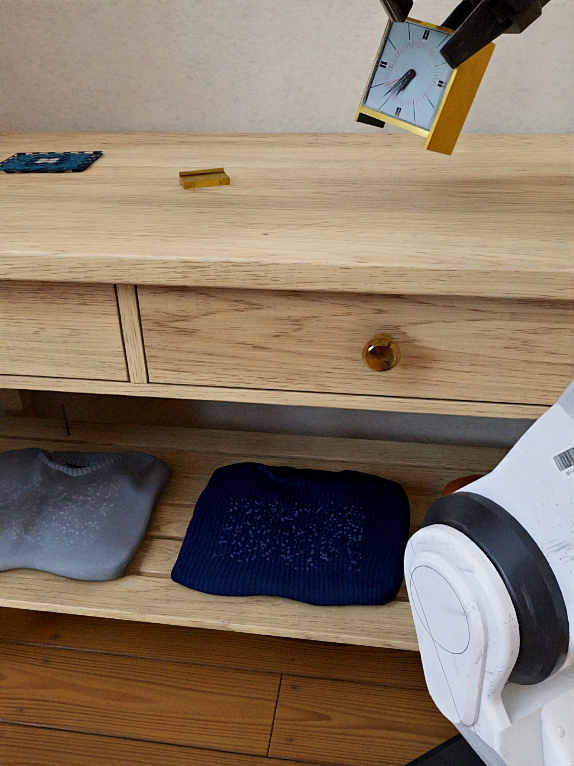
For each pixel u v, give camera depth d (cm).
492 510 47.3
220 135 111.3
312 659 112.5
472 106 108.3
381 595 92.7
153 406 145.8
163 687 108.5
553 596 44.2
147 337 66.0
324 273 57.0
